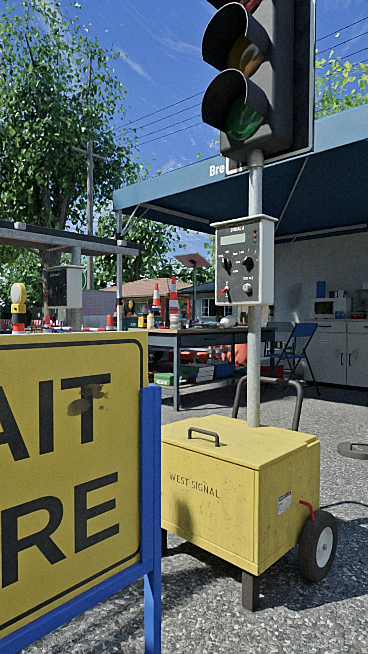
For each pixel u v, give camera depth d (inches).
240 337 176.95
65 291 78.99
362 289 203.93
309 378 208.02
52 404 25.78
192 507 52.91
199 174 132.22
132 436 30.62
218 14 55.73
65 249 100.08
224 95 59.07
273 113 55.80
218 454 49.49
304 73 58.25
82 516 27.61
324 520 53.33
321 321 202.98
